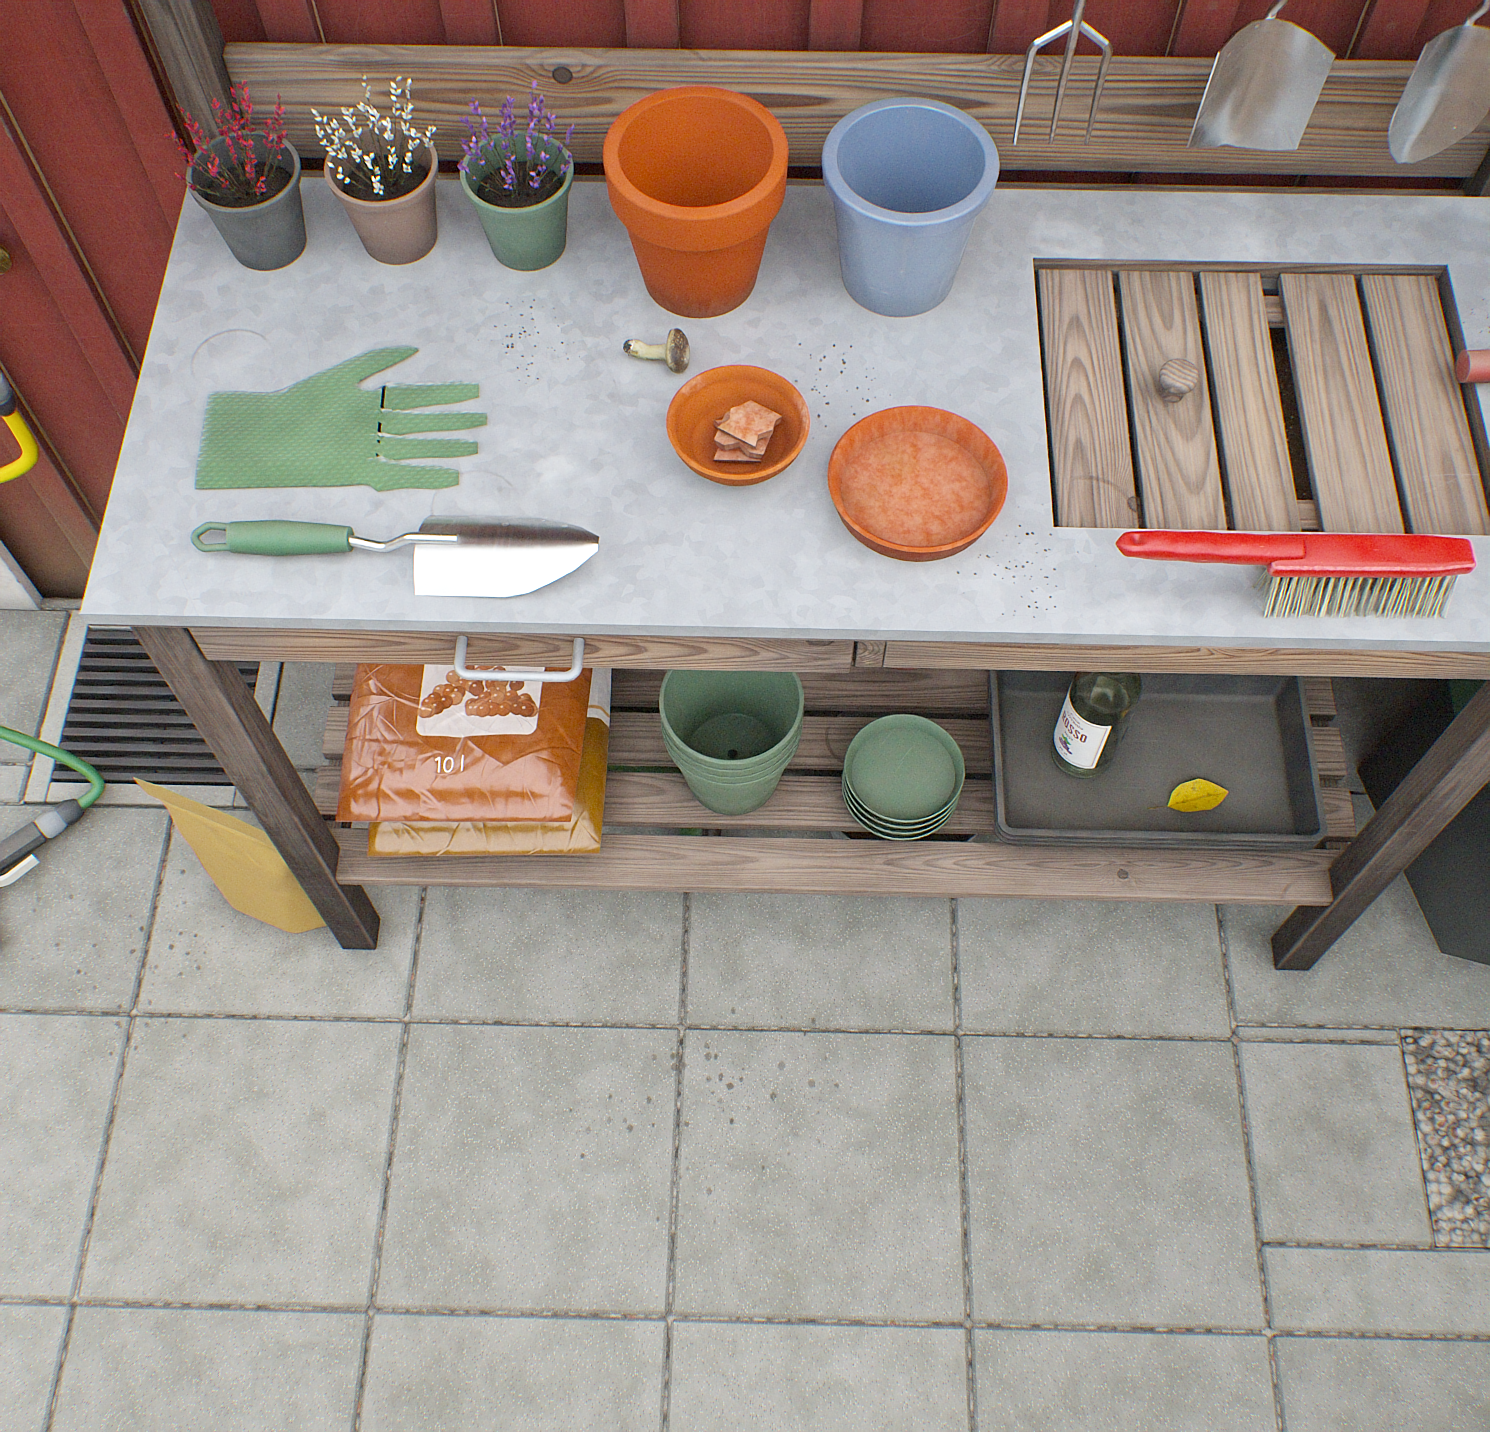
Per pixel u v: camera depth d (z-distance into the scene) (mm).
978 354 1442
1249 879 1894
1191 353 1455
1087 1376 1867
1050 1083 2025
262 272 1487
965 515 1354
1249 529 1367
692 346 1446
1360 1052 2043
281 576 1334
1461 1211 1959
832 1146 1989
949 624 1312
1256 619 1314
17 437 1832
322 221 1517
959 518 1353
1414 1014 2067
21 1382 1864
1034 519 1360
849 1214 1951
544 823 1852
